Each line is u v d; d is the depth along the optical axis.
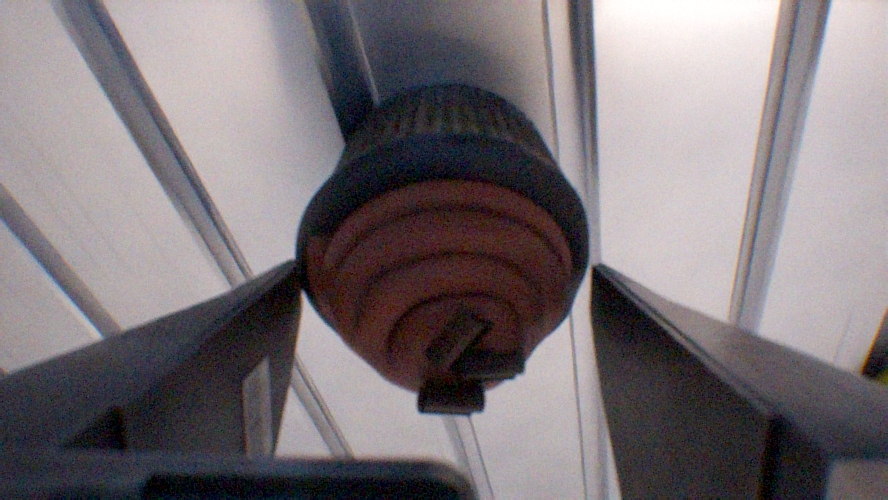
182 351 0.082
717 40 0.136
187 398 0.082
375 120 0.138
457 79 0.141
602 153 0.155
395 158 0.112
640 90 0.143
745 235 0.190
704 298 0.191
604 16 0.132
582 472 0.261
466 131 0.121
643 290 0.112
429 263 0.107
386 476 0.054
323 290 0.131
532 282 0.115
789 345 0.207
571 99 0.158
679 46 0.136
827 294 0.190
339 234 0.117
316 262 0.126
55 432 0.061
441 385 0.116
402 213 0.111
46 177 0.157
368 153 0.114
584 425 0.258
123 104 0.146
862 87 0.144
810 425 0.063
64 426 0.062
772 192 0.171
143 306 0.189
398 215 0.111
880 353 0.220
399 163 0.112
